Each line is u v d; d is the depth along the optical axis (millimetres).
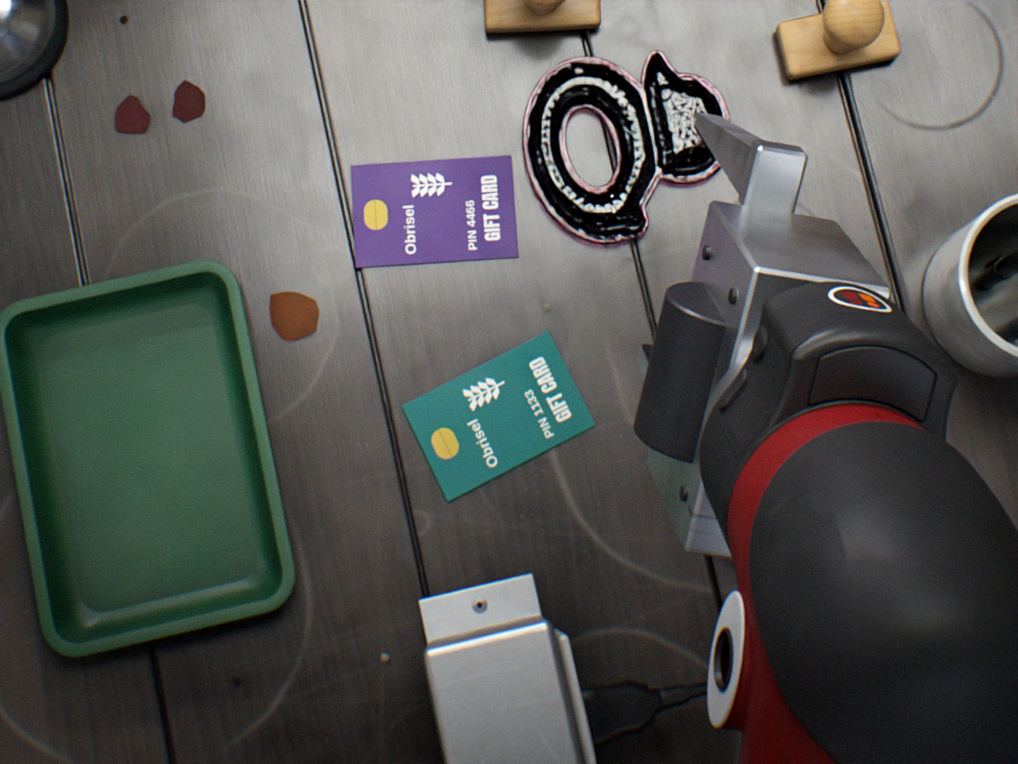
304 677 1154
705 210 1215
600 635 1162
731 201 1216
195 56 1229
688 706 1155
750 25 1239
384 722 1150
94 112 1220
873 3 1168
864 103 1231
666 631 1163
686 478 898
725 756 1149
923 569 692
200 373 1186
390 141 1220
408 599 1164
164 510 1169
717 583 1170
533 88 1229
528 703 1009
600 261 1207
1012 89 1234
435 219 1209
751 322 864
